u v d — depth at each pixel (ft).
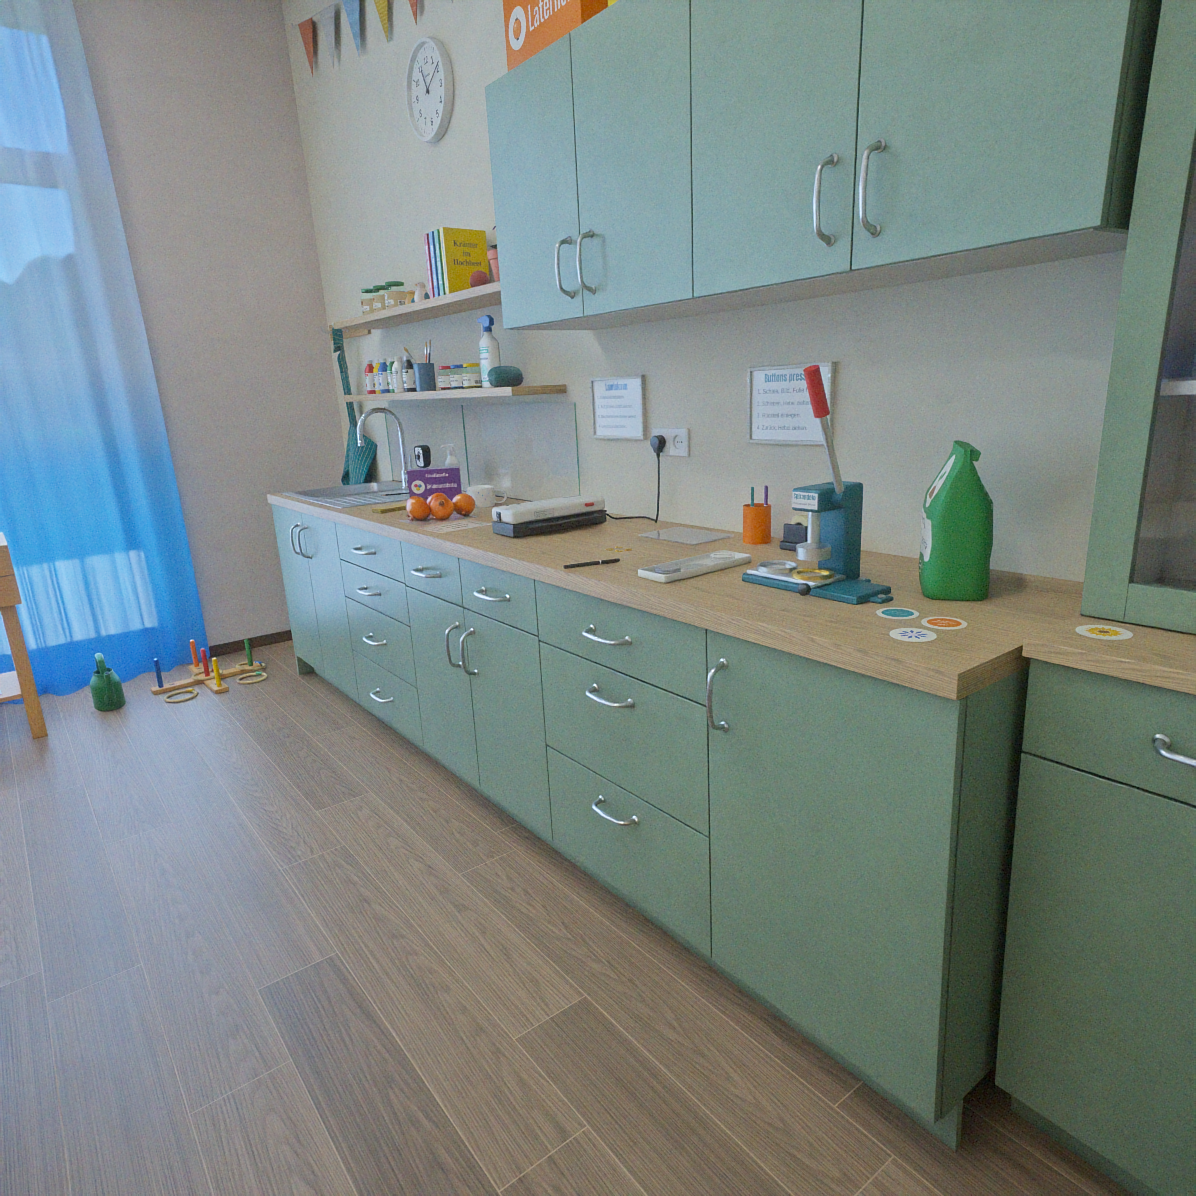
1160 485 4.335
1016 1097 4.480
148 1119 5.036
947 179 4.181
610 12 5.836
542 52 6.510
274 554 14.304
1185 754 3.482
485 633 7.389
